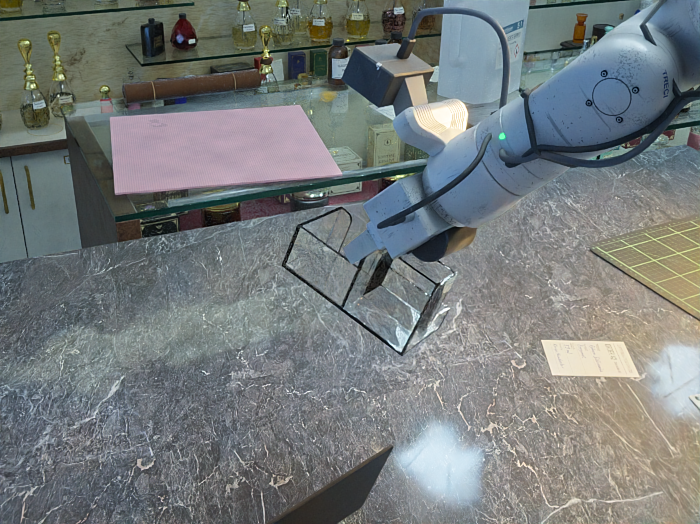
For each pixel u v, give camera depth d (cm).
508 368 107.7
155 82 190.0
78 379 103.7
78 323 113.9
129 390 102.1
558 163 66.3
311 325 114.9
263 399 101.3
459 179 66.0
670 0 62.7
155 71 286.0
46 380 103.4
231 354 108.8
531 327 115.7
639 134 61.1
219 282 123.7
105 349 109.1
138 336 111.7
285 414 99.1
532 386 104.7
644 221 143.8
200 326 114.0
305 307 118.6
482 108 187.9
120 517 85.0
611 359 109.7
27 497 87.0
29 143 249.4
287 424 97.6
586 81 61.2
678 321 117.8
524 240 137.0
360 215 143.1
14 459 91.6
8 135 254.4
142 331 112.7
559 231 139.9
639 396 103.5
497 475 91.4
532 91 66.6
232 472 90.8
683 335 114.9
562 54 345.8
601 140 63.1
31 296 119.3
